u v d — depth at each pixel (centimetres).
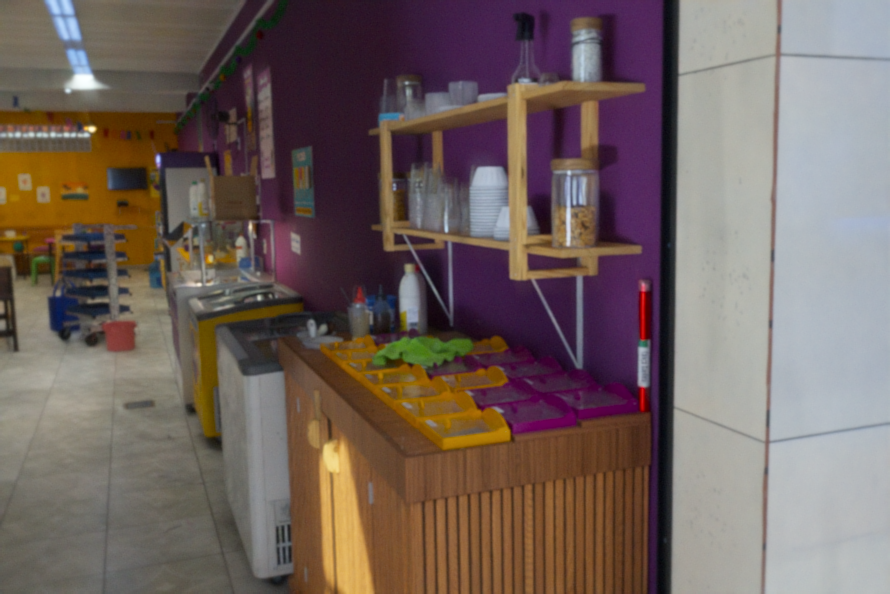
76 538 372.2
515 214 193.9
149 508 405.7
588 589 183.3
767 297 127.7
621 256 192.3
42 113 1592.4
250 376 304.9
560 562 179.9
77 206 1631.9
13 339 810.2
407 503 164.8
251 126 716.2
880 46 129.6
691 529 149.4
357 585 214.3
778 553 133.7
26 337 896.7
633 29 182.1
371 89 372.9
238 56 730.6
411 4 315.8
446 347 240.9
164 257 1018.0
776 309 128.0
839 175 129.5
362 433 193.3
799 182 126.9
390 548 182.6
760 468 131.7
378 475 188.1
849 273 132.5
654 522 186.8
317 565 264.0
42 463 476.7
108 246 835.5
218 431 497.7
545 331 230.3
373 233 384.9
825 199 129.1
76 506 410.2
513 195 194.3
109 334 803.8
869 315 135.0
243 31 728.3
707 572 145.9
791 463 132.6
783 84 123.8
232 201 573.5
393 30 338.2
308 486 269.2
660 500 156.7
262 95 651.2
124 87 1112.7
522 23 207.2
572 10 205.7
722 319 137.8
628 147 186.8
